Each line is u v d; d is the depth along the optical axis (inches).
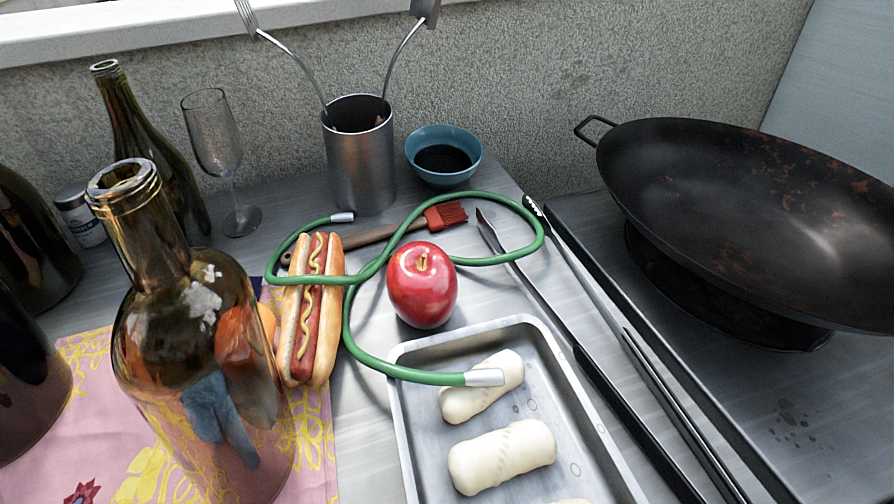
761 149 21.95
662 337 17.50
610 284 20.18
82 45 18.72
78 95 20.42
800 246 18.63
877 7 26.65
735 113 33.52
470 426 11.97
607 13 26.00
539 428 11.06
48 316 16.70
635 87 29.48
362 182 19.34
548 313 14.46
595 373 12.45
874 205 17.92
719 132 23.20
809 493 12.81
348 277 15.30
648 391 12.49
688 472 10.73
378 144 18.72
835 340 16.81
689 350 16.93
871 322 14.22
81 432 12.72
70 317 16.57
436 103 25.88
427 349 13.32
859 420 14.36
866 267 16.64
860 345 16.56
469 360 13.62
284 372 12.59
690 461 10.93
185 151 23.16
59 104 20.39
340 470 11.37
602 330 14.29
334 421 12.46
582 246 22.23
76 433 12.71
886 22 26.35
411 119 25.96
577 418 11.67
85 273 18.60
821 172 19.92
